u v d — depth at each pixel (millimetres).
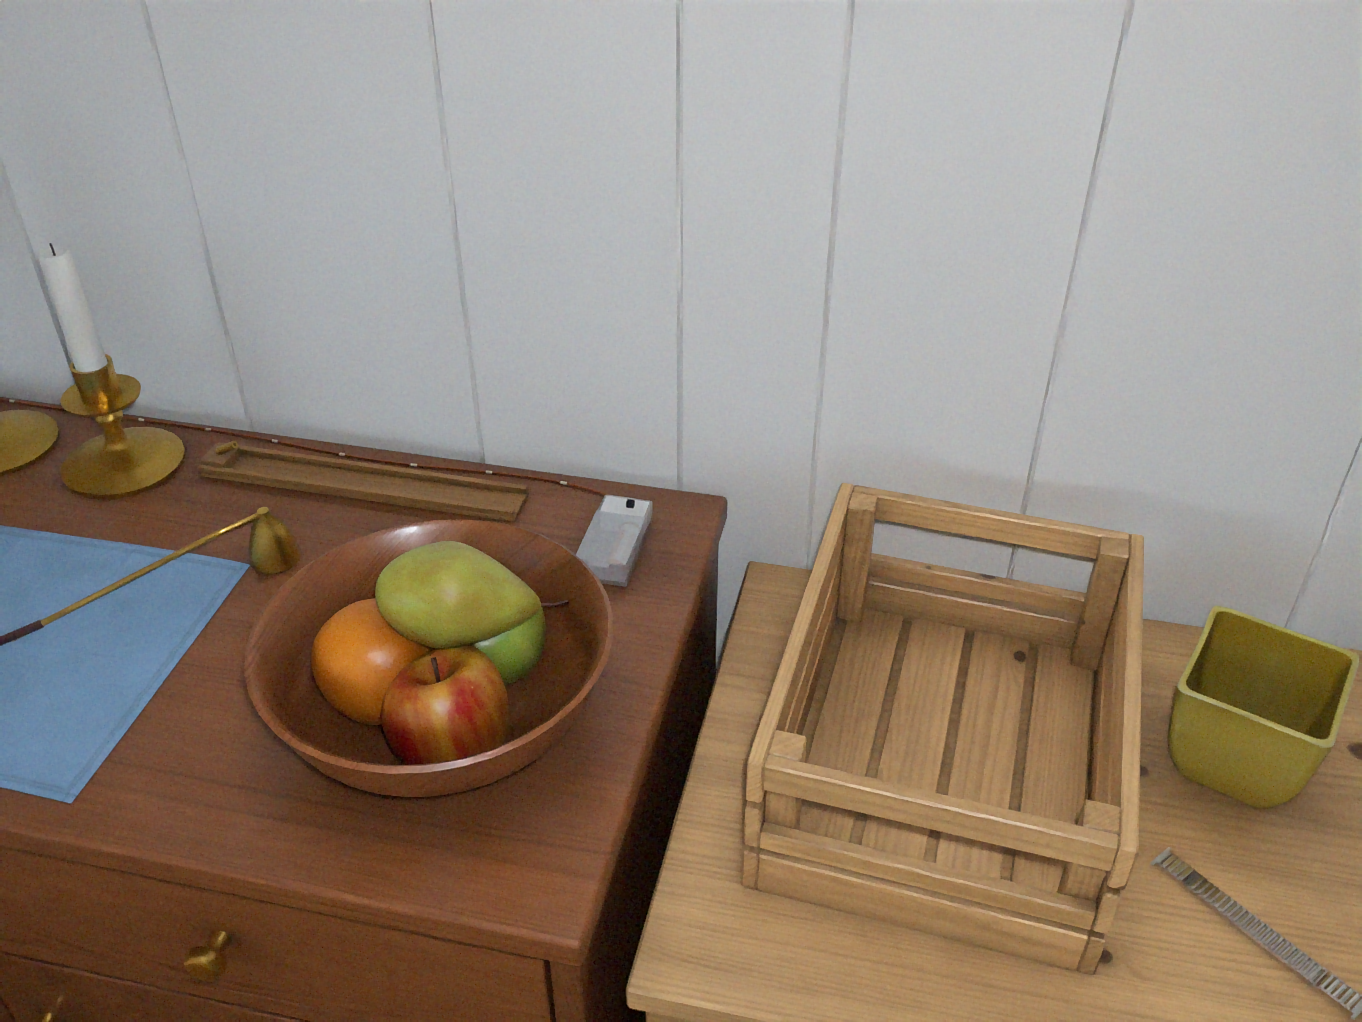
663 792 864
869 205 790
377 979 727
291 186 877
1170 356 806
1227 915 715
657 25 752
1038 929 678
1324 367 787
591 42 768
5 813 702
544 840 687
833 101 756
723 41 749
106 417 928
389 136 837
